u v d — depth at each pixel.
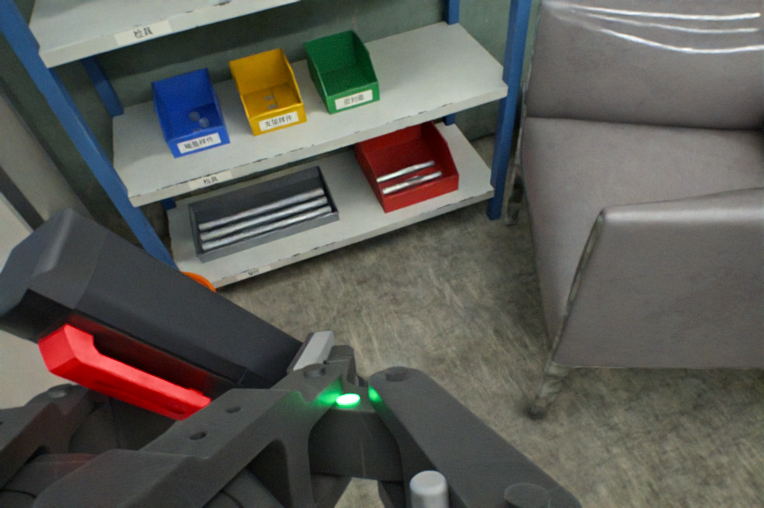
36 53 0.900
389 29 1.536
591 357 0.994
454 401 0.089
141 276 0.118
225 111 1.368
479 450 0.072
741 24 1.056
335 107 1.302
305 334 1.487
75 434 0.110
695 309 0.840
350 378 0.128
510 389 1.323
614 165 1.105
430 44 1.484
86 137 1.043
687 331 0.893
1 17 0.843
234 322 0.137
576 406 1.279
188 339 0.123
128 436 0.125
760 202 0.701
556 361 1.025
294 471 0.087
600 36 1.117
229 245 1.498
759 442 1.177
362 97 1.307
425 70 1.401
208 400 0.129
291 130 1.288
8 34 0.864
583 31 1.123
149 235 1.272
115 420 0.121
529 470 0.066
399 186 1.615
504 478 0.064
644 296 0.827
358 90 1.290
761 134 1.177
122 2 1.005
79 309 0.105
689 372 1.305
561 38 1.147
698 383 1.284
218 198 1.647
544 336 1.410
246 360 0.136
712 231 0.706
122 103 1.429
